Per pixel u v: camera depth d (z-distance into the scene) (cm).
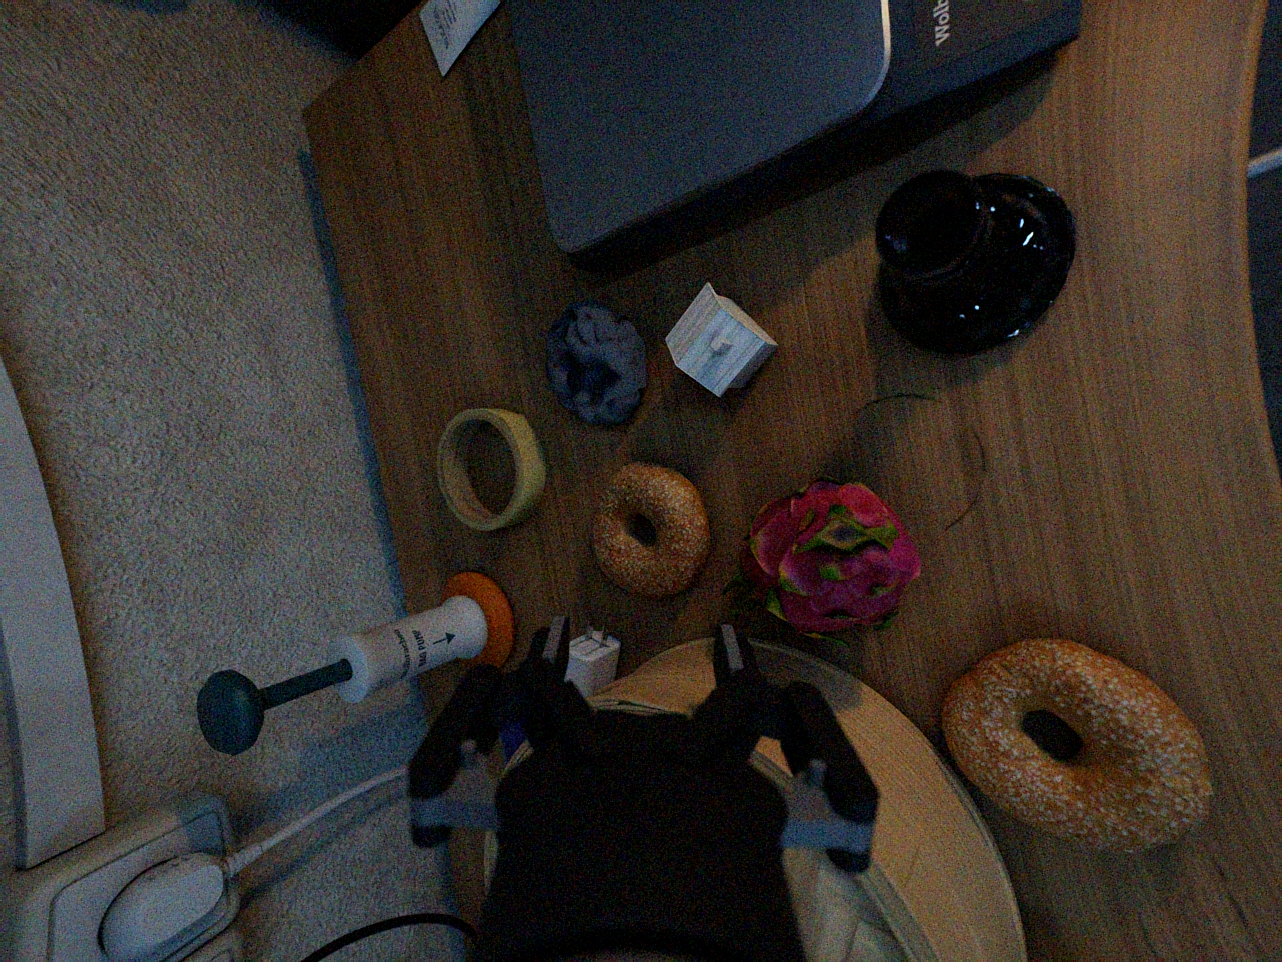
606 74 36.9
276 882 53.1
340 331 63.6
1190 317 28.7
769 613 40.2
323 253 63.4
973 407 33.0
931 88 29.9
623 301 43.4
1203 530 29.2
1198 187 28.4
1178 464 29.3
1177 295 28.8
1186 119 28.5
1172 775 28.9
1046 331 31.1
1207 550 29.3
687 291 40.7
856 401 36.0
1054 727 32.9
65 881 41.1
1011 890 34.0
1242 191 28.0
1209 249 28.4
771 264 37.7
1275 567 28.5
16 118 48.9
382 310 56.8
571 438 47.2
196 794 47.4
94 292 49.2
